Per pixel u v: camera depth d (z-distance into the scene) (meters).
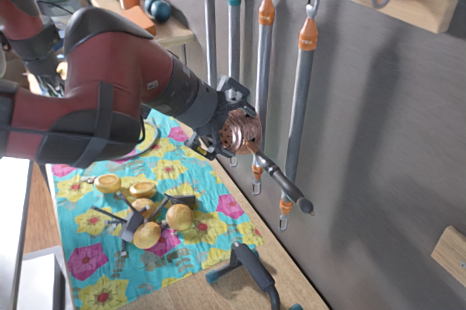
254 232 0.980
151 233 0.926
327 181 0.708
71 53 0.426
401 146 0.520
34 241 2.054
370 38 0.514
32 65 0.854
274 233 1.006
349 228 0.688
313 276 0.874
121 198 0.979
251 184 1.052
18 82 3.420
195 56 1.160
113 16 0.439
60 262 1.688
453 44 0.411
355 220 0.665
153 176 1.153
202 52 1.097
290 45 0.688
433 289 0.543
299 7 0.633
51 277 1.513
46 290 1.467
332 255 0.770
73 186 1.117
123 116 0.391
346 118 0.607
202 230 0.985
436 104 0.451
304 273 0.912
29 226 2.137
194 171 1.171
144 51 0.463
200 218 1.018
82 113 0.362
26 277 1.513
